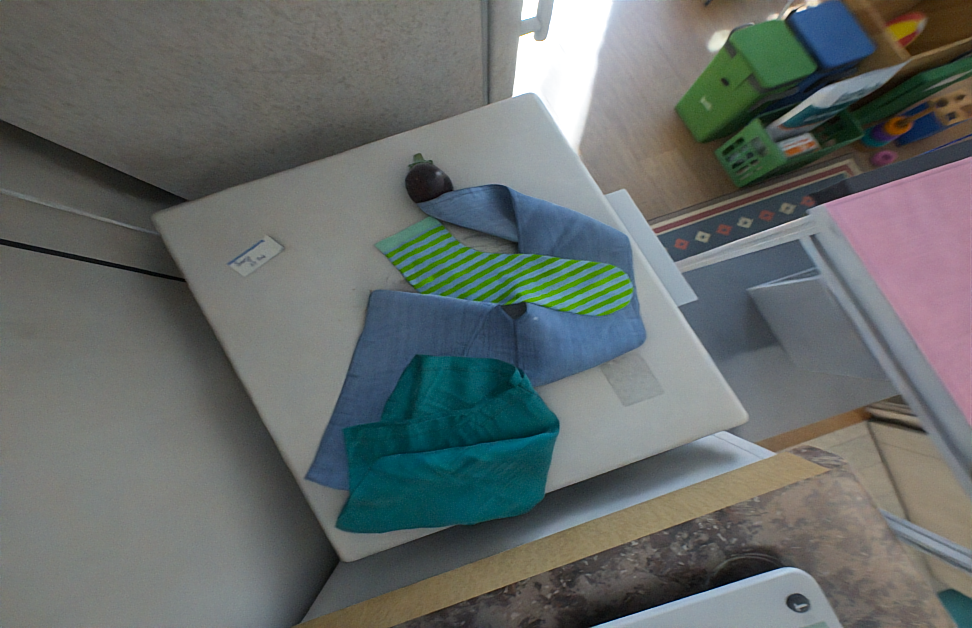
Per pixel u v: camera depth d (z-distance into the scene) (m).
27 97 0.263
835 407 0.924
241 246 0.327
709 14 1.252
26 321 0.257
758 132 1.030
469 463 0.282
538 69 1.238
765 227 1.189
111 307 0.324
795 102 1.108
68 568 0.208
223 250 0.327
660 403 0.316
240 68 0.296
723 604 0.230
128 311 0.337
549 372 0.293
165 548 0.257
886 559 0.249
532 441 0.288
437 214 0.308
